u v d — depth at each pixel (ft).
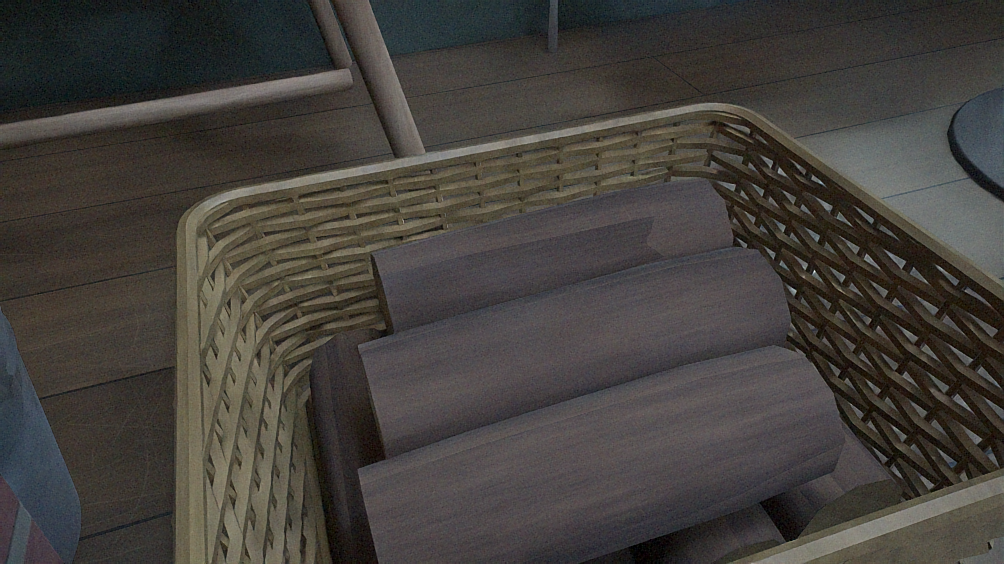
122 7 3.170
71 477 1.710
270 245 1.684
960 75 3.302
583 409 1.174
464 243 1.520
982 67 3.360
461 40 3.744
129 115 1.813
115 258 2.377
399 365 1.265
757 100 3.171
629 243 1.562
